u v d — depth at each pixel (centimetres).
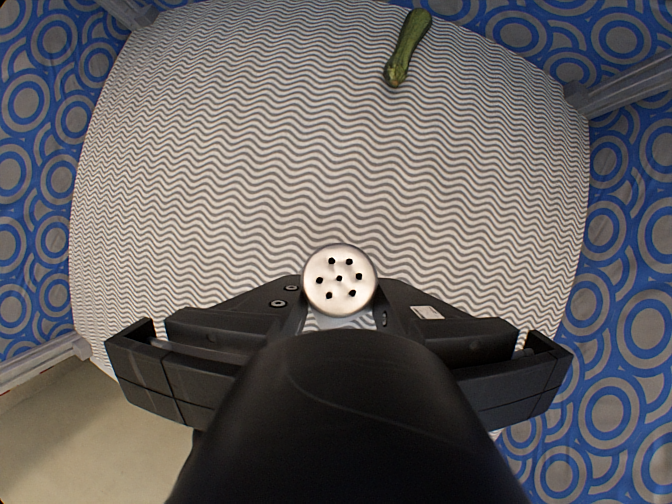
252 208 27.5
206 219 27.7
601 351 18.2
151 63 24.7
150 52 24.4
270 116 26.1
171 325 5.4
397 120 25.9
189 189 27.3
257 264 28.2
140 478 25.3
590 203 25.2
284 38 24.5
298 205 27.3
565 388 22.2
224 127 26.3
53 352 22.1
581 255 26.5
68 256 29.1
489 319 6.5
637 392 9.8
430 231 27.3
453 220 27.1
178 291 29.0
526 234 27.0
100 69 21.9
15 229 14.7
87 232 28.4
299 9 23.7
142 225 28.0
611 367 15.5
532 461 20.7
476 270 27.7
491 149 25.9
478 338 5.5
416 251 27.7
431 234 27.4
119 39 21.7
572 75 19.9
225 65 25.1
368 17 23.8
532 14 14.3
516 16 16.2
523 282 27.8
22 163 13.4
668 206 9.8
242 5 23.4
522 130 25.2
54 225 24.2
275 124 26.2
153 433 40.1
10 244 13.8
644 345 11.3
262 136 26.4
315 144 26.5
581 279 25.7
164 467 31.9
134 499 19.3
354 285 11.4
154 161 26.9
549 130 24.9
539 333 6.2
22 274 17.0
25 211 16.5
